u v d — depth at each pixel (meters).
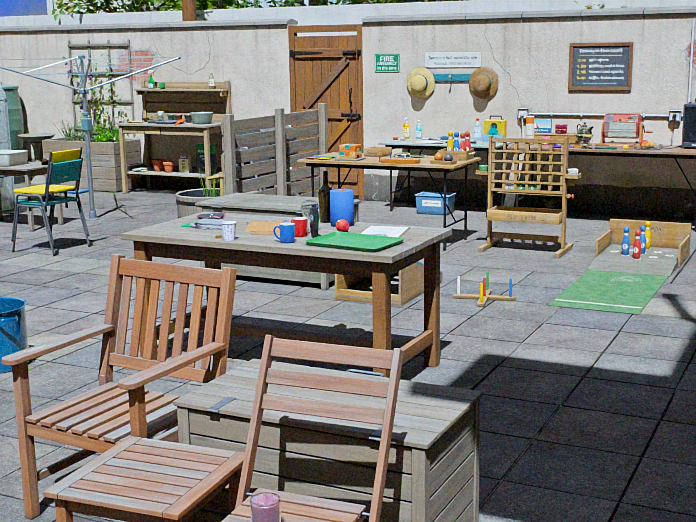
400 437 3.070
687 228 8.222
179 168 12.199
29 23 16.235
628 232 8.019
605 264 7.824
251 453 2.914
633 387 5.092
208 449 3.256
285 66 11.602
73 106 13.087
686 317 6.378
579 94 10.171
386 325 4.794
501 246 8.720
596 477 4.040
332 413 2.866
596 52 10.004
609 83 10.006
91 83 12.757
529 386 5.128
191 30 12.075
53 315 6.656
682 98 9.740
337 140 11.503
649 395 4.973
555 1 12.457
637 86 9.905
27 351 3.677
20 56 13.338
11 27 13.339
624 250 8.035
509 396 4.985
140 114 12.652
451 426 3.248
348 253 4.759
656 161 9.963
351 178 11.493
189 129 11.709
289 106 11.681
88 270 8.018
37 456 4.333
